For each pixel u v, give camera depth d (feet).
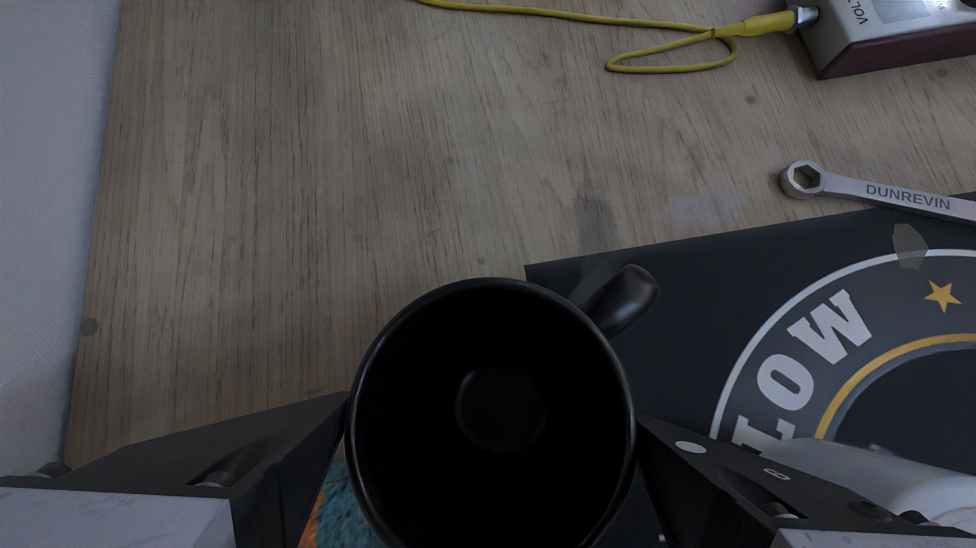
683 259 0.736
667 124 0.812
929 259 0.711
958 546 0.212
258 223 0.804
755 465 0.305
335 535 0.641
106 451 0.702
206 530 0.181
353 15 0.933
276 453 0.260
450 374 0.647
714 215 0.755
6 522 0.176
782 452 0.607
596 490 0.368
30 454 0.691
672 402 0.671
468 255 0.761
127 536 0.176
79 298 0.813
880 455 0.516
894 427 0.641
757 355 0.684
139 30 0.957
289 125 0.862
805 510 0.242
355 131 0.849
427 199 0.797
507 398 0.654
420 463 0.498
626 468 0.338
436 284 0.750
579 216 0.770
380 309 0.743
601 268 0.740
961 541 0.215
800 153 0.779
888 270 0.710
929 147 0.768
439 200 0.795
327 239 0.786
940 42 0.756
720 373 0.679
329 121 0.859
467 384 0.663
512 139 0.823
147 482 0.214
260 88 0.892
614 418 0.375
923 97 0.797
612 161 0.797
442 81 0.870
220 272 0.780
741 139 0.794
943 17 0.739
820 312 0.697
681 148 0.796
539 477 0.541
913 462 0.481
